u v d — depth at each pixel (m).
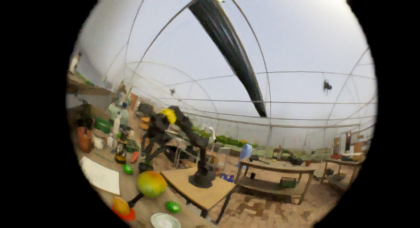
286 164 1.444
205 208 0.284
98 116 0.376
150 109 0.242
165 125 0.288
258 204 0.915
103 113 0.438
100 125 0.310
